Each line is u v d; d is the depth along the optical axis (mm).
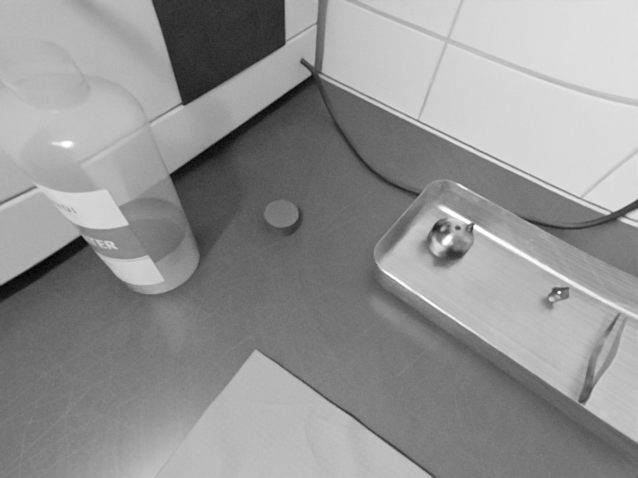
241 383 267
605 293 327
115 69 256
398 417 265
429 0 360
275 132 428
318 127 439
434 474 248
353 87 482
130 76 267
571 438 268
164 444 246
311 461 239
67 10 222
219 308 302
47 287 302
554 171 396
